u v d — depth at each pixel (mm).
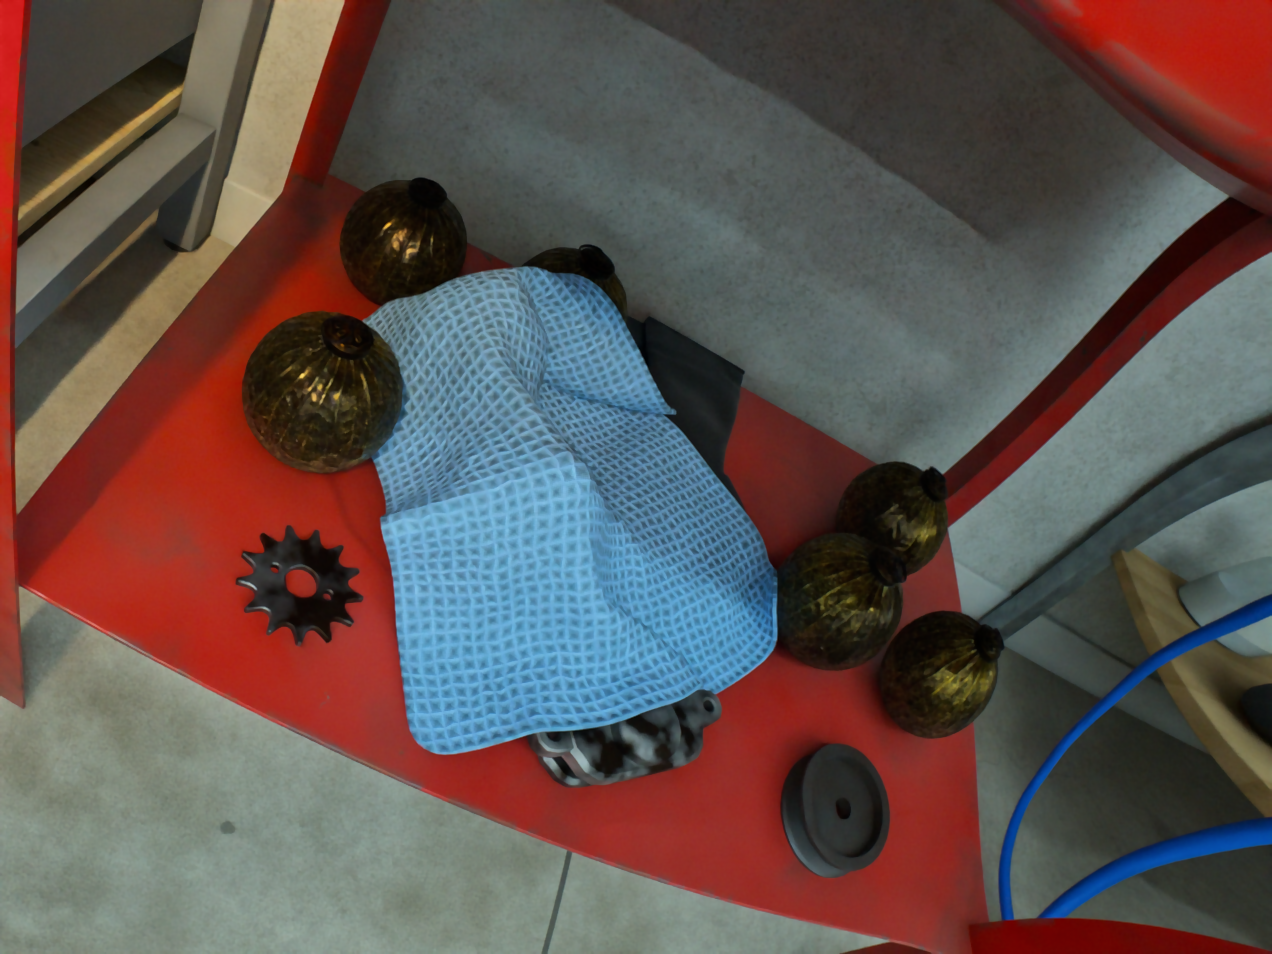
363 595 465
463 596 443
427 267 583
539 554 423
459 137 776
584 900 554
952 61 549
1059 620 837
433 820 574
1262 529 642
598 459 591
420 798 584
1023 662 882
